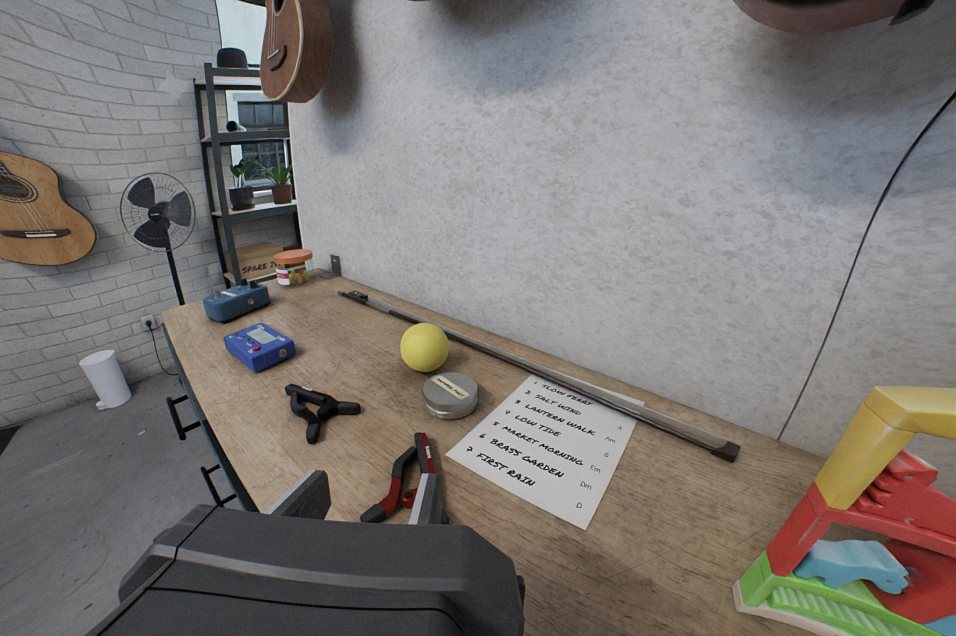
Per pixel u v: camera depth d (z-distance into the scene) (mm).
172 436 1413
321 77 535
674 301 387
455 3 421
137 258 1632
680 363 404
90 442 1289
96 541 907
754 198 297
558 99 391
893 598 145
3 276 1241
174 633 53
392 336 566
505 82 425
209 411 372
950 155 202
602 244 422
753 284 324
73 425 1375
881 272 239
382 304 677
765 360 336
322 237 867
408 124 558
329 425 369
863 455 124
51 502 1018
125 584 72
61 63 1210
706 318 368
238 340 481
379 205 675
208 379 432
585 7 326
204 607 60
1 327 1273
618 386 451
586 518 272
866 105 215
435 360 446
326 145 732
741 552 228
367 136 633
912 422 110
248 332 504
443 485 305
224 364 469
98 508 1009
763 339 332
